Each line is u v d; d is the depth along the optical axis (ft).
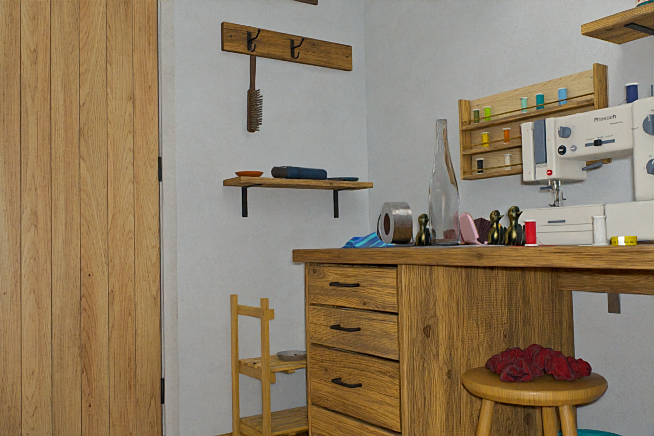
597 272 6.112
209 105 8.192
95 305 7.300
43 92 7.096
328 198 9.152
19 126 6.944
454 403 5.603
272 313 7.459
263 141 8.606
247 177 7.896
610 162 6.348
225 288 8.198
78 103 7.299
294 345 8.727
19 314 6.858
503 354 4.984
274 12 8.796
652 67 6.039
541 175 4.943
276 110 8.741
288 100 8.855
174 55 7.914
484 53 7.727
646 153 4.223
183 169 7.957
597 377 4.840
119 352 7.425
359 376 5.809
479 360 5.801
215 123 8.227
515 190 7.338
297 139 8.908
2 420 6.721
